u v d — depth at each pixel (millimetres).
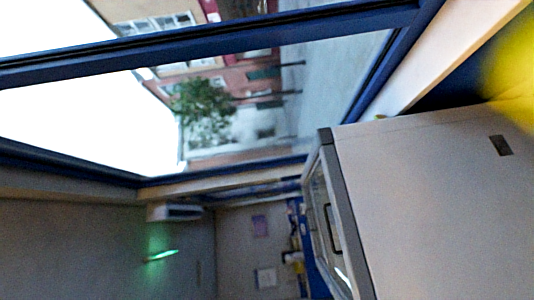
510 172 588
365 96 838
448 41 476
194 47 489
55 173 1145
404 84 653
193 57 517
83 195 1330
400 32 564
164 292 2277
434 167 606
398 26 521
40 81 517
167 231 2510
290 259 3462
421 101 738
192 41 485
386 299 498
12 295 1077
